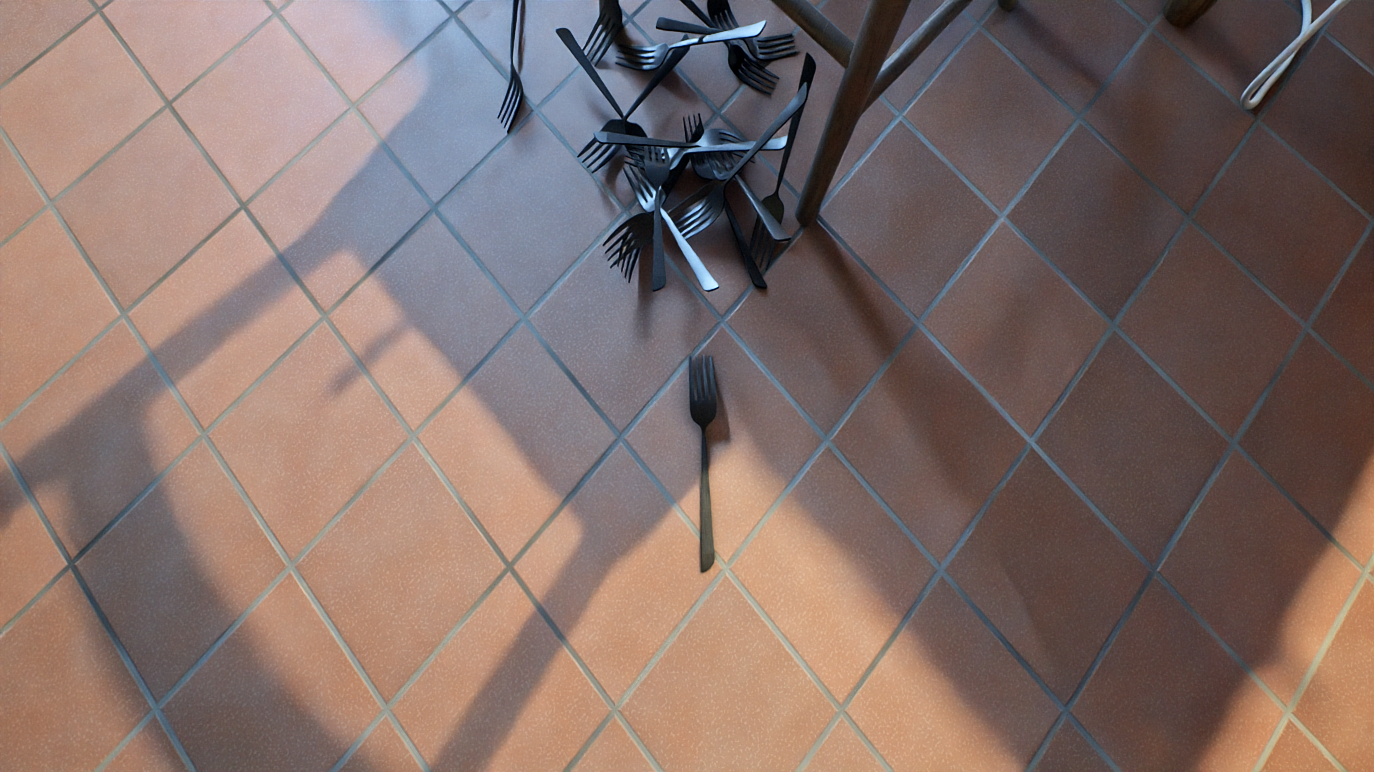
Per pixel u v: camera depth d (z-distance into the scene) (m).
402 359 0.740
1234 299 0.772
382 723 0.652
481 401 0.730
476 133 0.810
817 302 0.763
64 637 0.666
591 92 0.826
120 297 0.753
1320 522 0.712
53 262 0.762
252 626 0.671
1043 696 0.666
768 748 0.651
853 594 0.687
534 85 0.827
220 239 0.772
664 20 0.769
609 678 0.664
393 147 0.803
